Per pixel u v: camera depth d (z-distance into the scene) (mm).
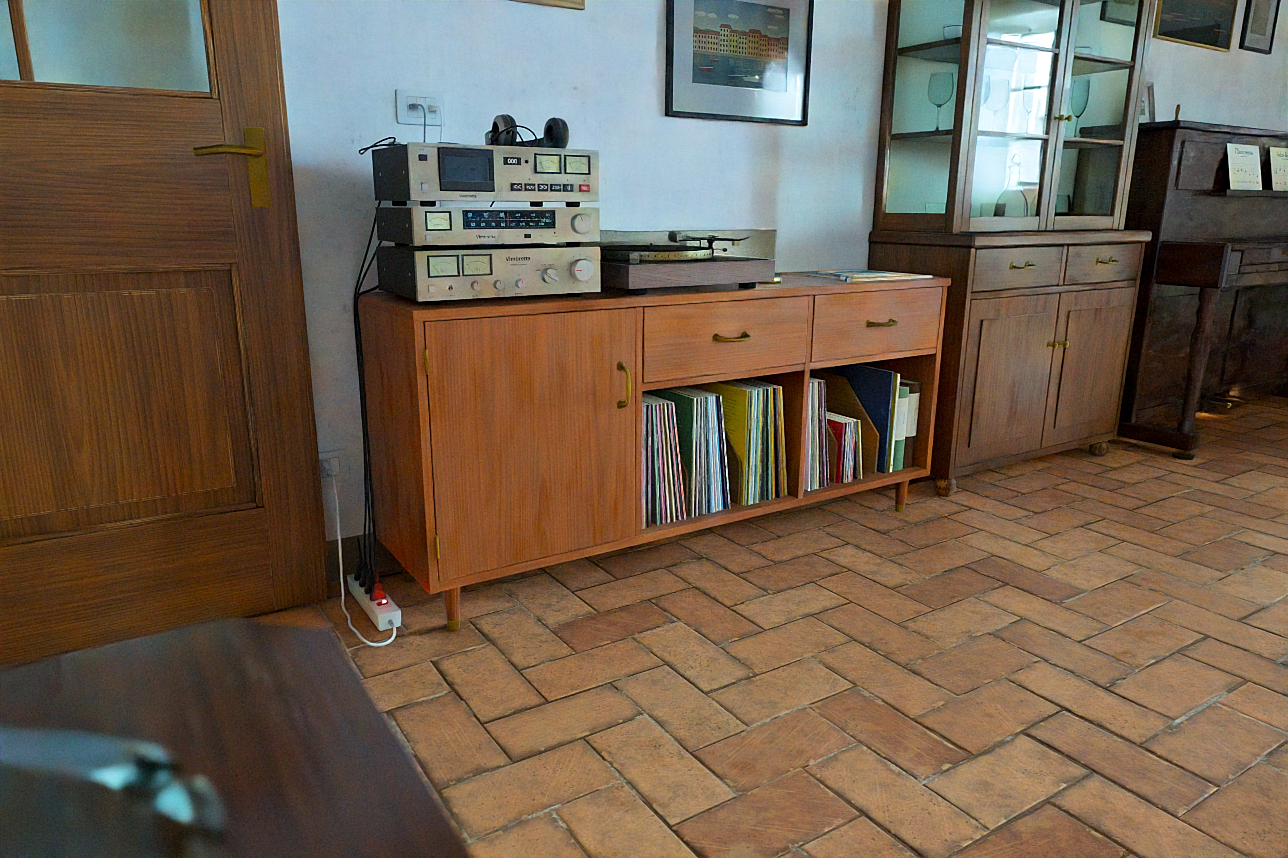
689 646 1876
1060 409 3050
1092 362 3096
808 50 2613
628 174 2394
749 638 1912
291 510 1982
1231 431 3701
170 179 1723
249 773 229
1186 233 3362
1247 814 1365
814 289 2240
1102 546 2441
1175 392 3629
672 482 2185
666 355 2042
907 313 2464
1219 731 1580
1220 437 3609
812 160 2738
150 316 1765
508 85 2158
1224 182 3434
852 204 2870
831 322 2310
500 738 1550
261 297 1852
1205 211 3403
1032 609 2056
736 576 2231
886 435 2588
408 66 2020
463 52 2081
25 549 1740
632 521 2093
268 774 229
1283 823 1346
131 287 1744
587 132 2301
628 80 2333
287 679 275
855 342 2375
